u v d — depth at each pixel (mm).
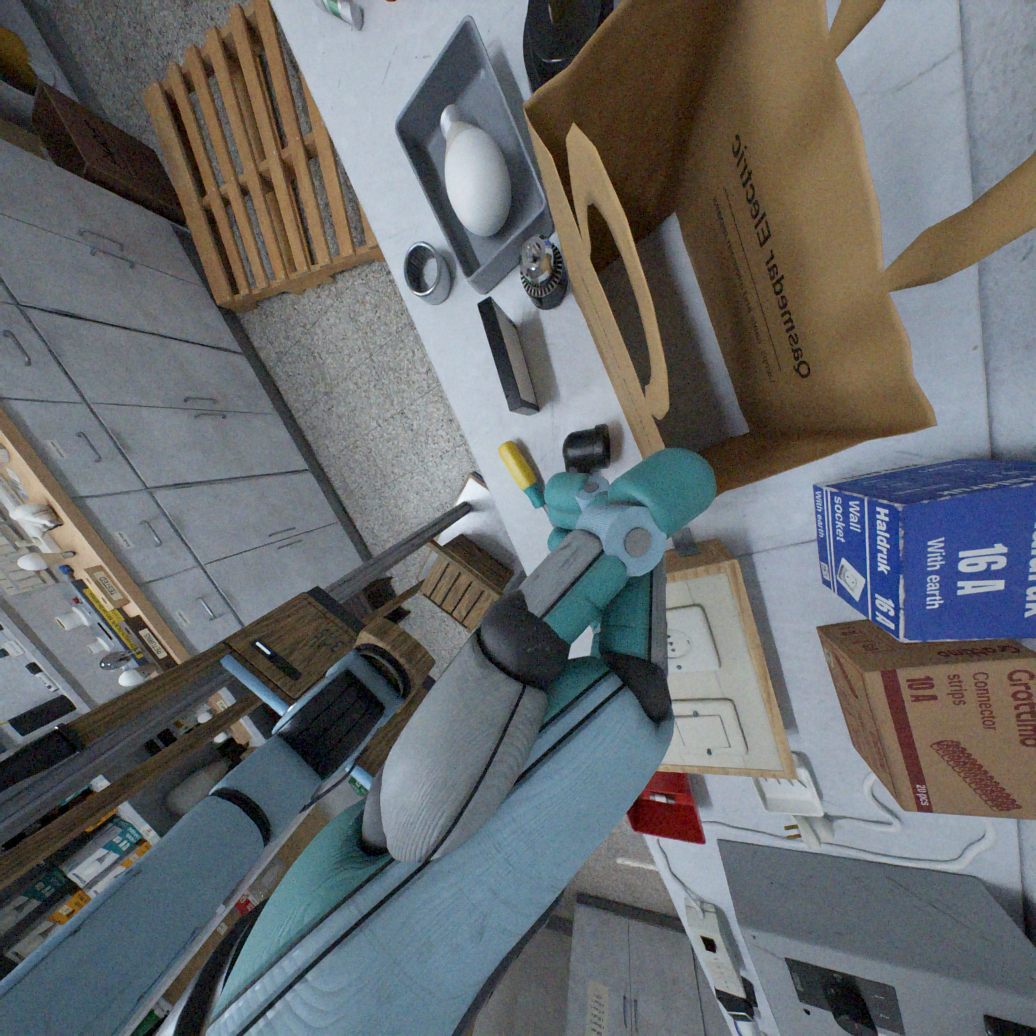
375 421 1454
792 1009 390
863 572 228
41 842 425
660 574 72
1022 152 166
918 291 208
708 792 425
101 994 200
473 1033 1914
